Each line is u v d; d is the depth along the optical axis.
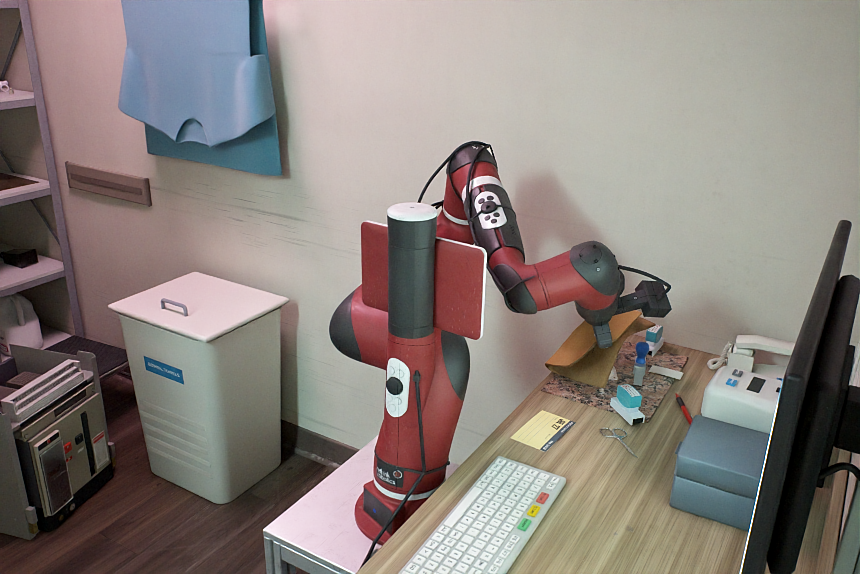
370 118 2.094
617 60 1.696
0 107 2.687
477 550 1.129
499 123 1.895
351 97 2.106
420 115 2.008
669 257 1.775
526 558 1.139
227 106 2.201
